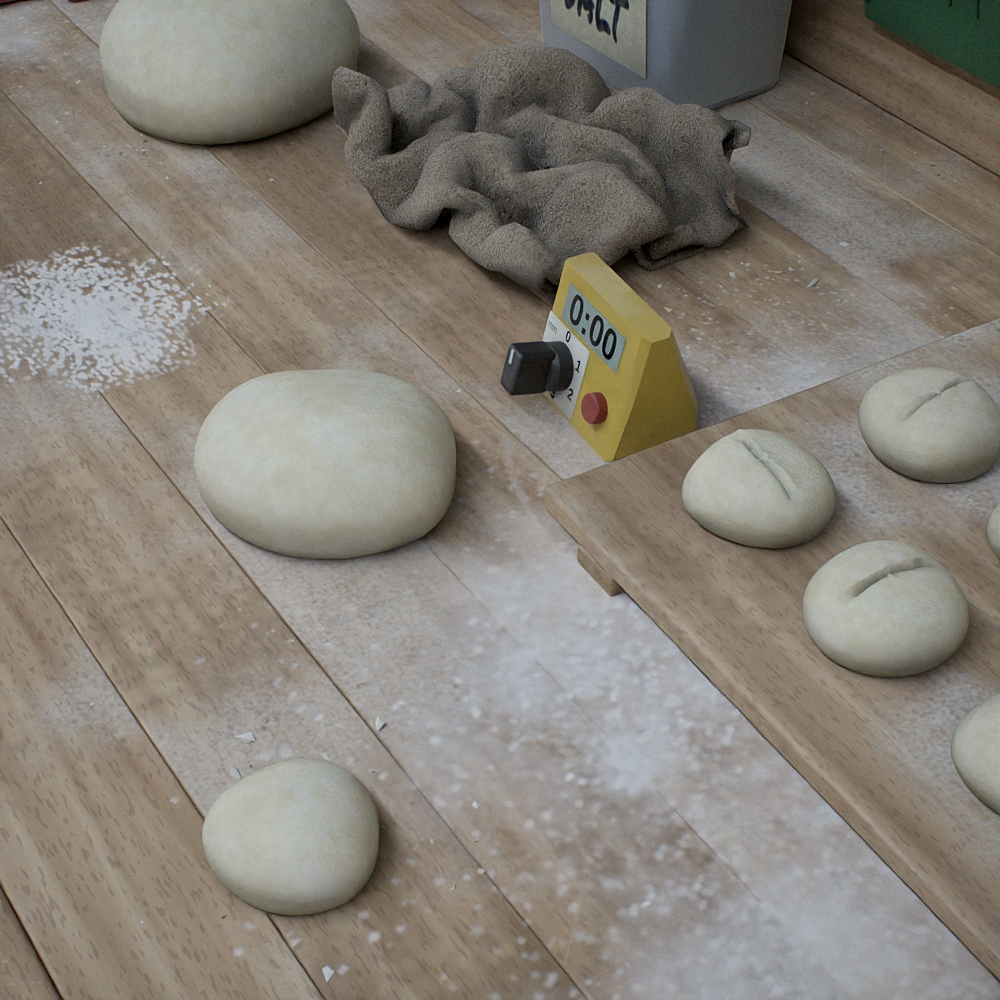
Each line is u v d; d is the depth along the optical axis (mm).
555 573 841
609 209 1009
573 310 912
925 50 1122
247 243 1065
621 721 768
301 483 825
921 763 714
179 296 1022
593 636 808
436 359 973
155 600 830
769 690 746
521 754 755
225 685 788
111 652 805
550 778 745
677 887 701
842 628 742
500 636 809
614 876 706
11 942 686
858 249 1051
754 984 667
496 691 783
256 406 846
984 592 789
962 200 1091
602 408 893
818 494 805
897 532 820
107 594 834
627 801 735
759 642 767
